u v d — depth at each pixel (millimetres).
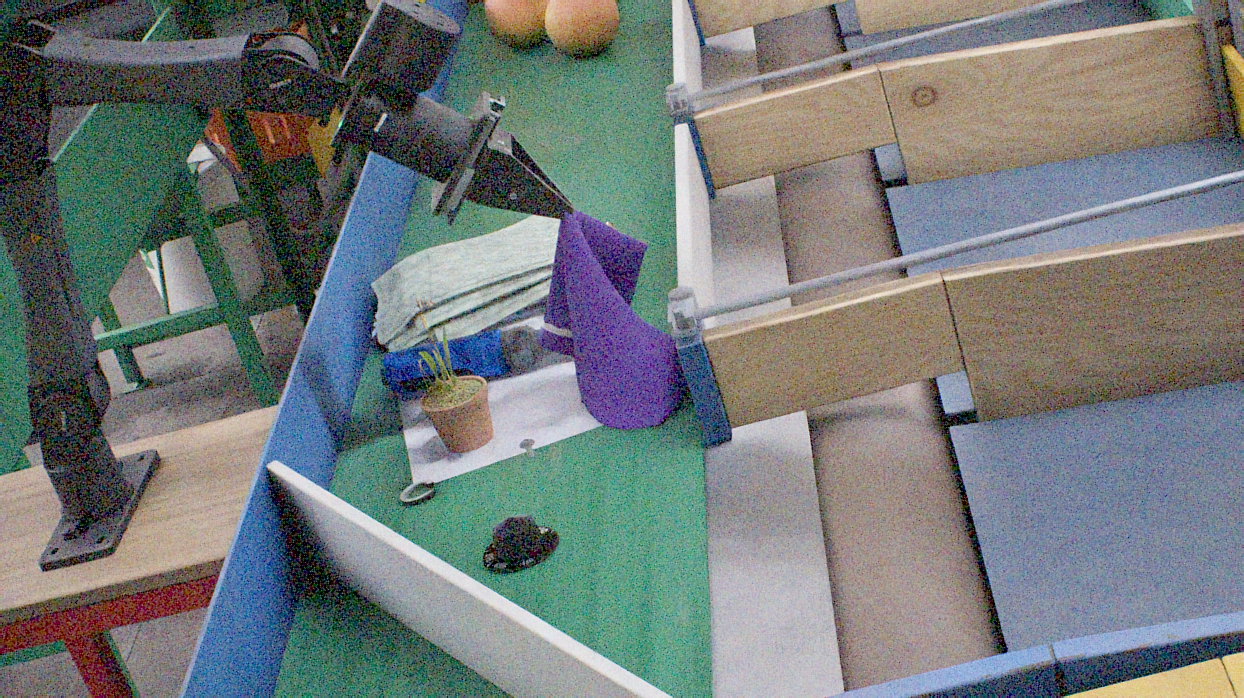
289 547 1753
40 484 2071
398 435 1960
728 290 2065
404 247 2401
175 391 4957
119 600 1845
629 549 1660
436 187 1873
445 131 1814
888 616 1509
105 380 1934
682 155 2149
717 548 1632
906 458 1721
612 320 1852
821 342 1748
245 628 1596
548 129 2636
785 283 2062
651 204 2308
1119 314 1743
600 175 2435
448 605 1525
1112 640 1234
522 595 1641
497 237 2208
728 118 2246
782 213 2241
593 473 1789
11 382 3177
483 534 1746
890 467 1704
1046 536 1604
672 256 2162
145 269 5819
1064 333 1750
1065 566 1562
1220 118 2252
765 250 2142
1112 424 1740
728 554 1622
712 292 2019
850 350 1752
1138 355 1760
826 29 2827
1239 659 1194
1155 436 1710
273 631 1658
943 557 1588
